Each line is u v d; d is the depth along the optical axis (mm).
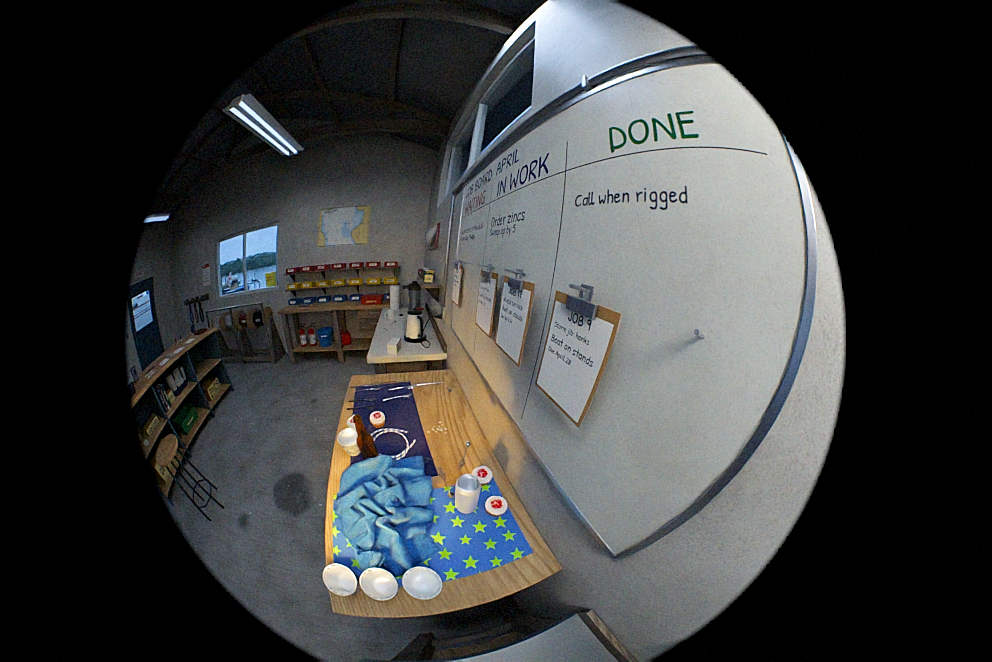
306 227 2021
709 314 131
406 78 783
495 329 639
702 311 139
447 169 1733
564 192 316
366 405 843
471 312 847
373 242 2563
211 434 630
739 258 85
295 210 1818
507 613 419
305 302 2291
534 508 464
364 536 308
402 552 297
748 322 86
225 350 1722
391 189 2332
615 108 146
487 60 526
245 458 760
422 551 335
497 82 610
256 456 857
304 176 1641
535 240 422
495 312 634
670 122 86
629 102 118
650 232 186
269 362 2126
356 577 182
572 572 270
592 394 279
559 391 349
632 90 97
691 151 87
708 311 132
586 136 226
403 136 1969
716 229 102
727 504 66
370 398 894
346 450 553
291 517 618
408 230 2691
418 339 1526
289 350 2181
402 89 951
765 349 66
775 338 54
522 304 455
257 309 1930
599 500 255
